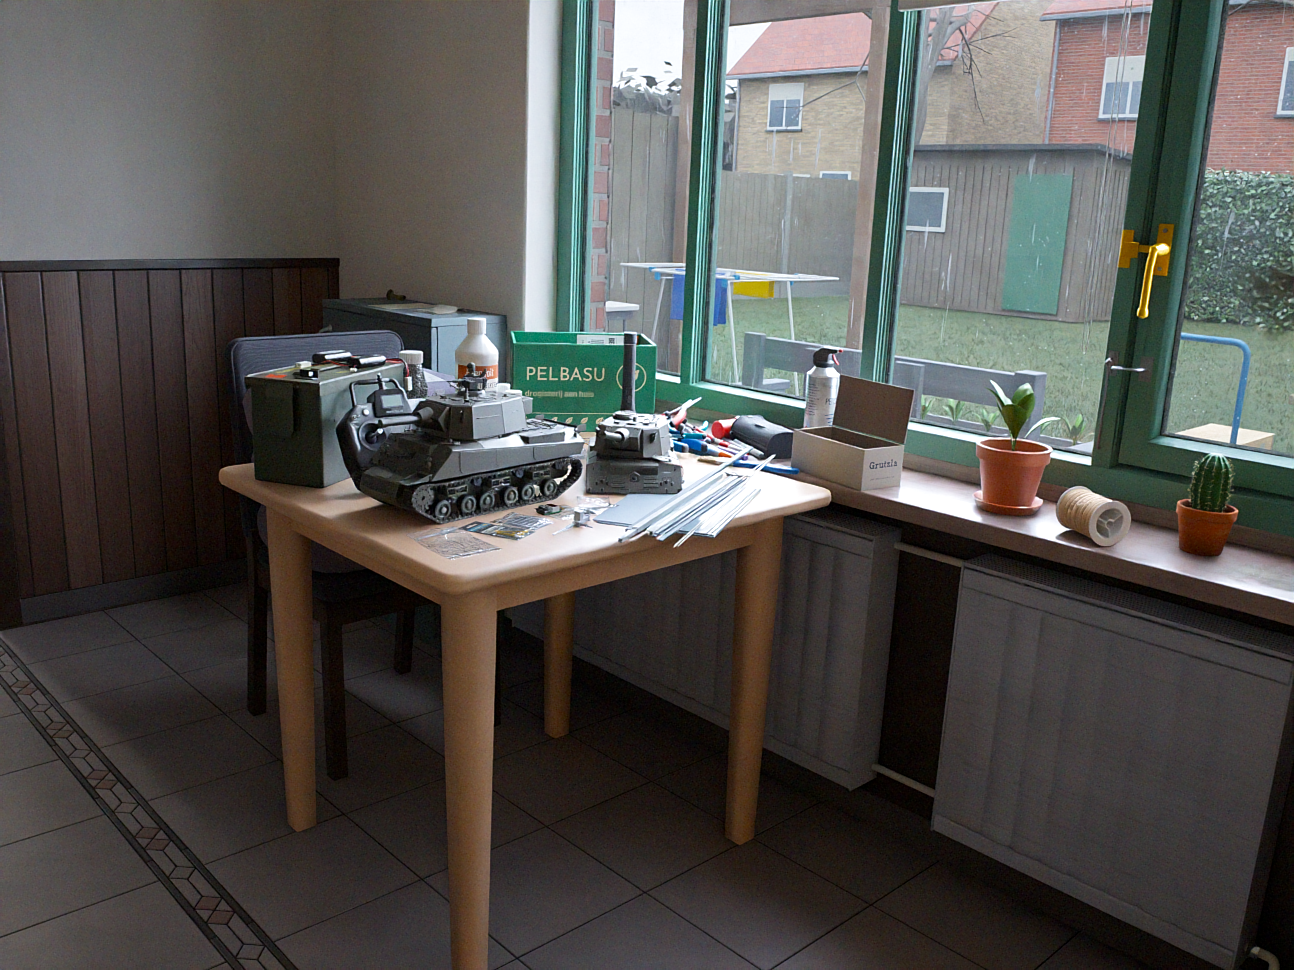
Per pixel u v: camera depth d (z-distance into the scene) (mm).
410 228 3365
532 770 2551
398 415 1996
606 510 1896
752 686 2183
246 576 3722
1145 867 1835
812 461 2218
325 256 3684
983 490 2016
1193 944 1787
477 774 1747
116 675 2951
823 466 2192
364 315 3152
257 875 2113
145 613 3390
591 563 1841
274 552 2123
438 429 1824
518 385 2504
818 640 2282
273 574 2142
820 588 2259
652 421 2114
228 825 2276
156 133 3244
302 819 2258
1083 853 1910
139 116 3203
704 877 2167
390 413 1984
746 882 2156
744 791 2244
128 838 2214
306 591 2150
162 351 3382
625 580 2709
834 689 2269
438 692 2933
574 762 2595
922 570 2187
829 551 2231
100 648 3122
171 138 3276
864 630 2191
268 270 3556
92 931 1930
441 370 2952
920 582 2194
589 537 1753
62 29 3020
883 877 2188
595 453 2125
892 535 2183
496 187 3025
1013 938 2013
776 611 2357
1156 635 1764
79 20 3044
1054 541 1834
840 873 2197
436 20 3120
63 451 3247
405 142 3321
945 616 2163
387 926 1982
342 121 3572
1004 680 1979
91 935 1919
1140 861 1837
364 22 3396
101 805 2327
